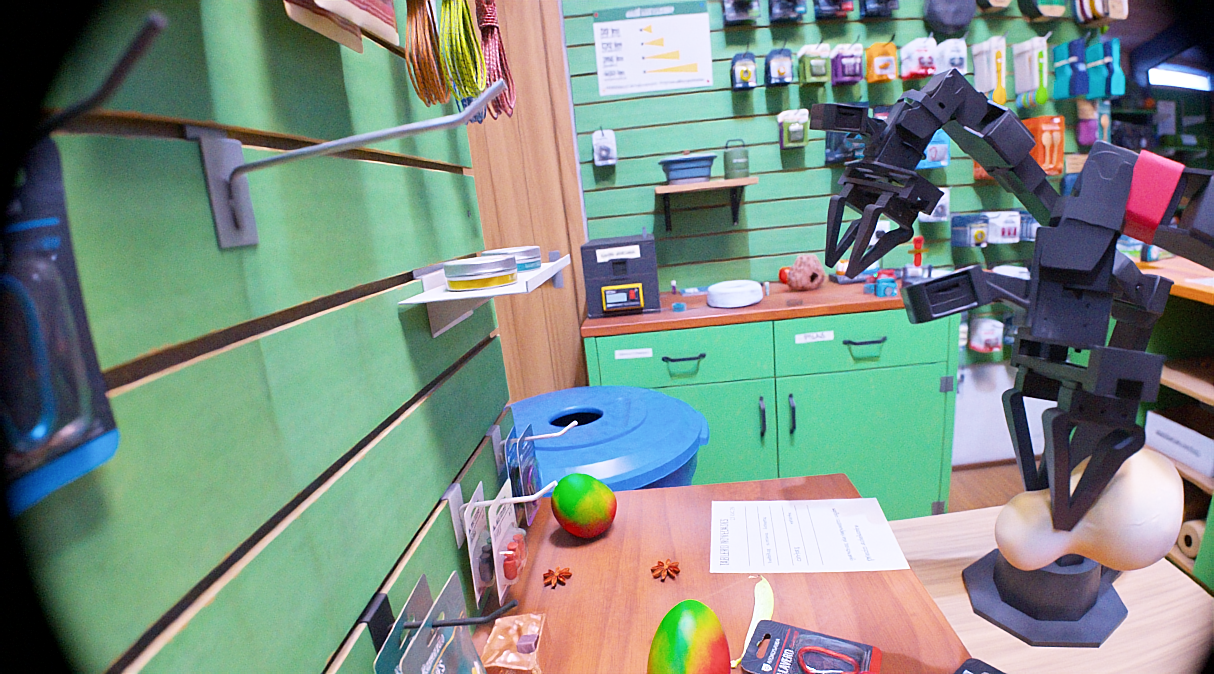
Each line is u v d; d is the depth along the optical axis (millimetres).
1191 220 265
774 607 538
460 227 617
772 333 1646
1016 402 370
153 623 195
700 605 434
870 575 565
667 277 2124
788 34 1889
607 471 1077
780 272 2032
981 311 2127
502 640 497
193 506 226
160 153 220
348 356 370
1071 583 633
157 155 218
